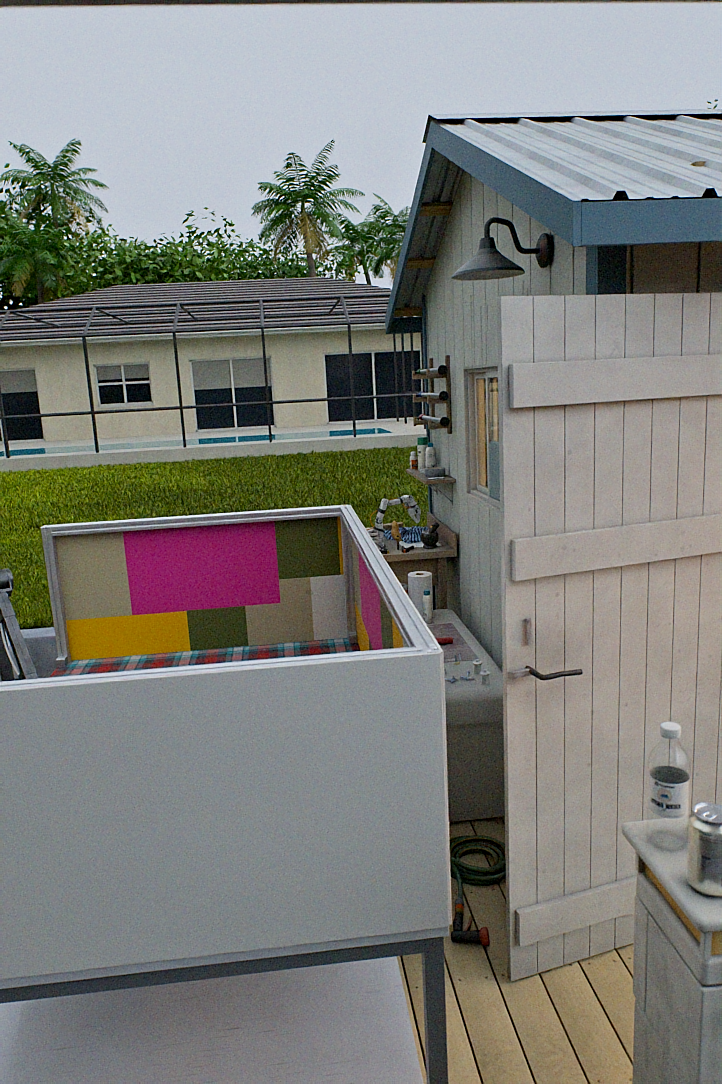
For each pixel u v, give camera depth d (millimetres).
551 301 1962
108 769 1417
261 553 3257
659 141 2681
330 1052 1840
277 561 3271
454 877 2812
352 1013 1951
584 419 2052
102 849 1447
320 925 1525
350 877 1512
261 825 1471
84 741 1402
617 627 2204
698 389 2123
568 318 1985
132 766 1421
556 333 1982
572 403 2007
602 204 1865
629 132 2889
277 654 3203
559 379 1983
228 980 2082
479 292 3458
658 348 2085
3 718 1379
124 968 1506
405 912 1539
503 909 2645
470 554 3984
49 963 1481
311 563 3287
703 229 1903
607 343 2034
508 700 2132
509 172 2310
